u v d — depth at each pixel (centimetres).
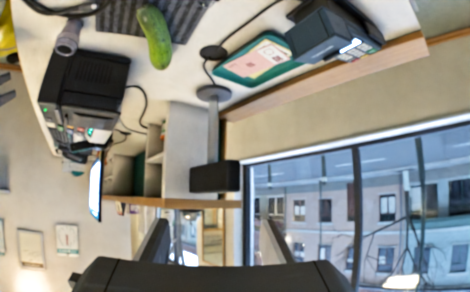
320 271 7.8
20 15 23.7
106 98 42.1
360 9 30.6
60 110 39.0
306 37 28.7
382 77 151.1
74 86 38.1
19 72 137.7
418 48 34.5
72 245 154.6
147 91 63.2
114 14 31.4
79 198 169.0
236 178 54.2
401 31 33.3
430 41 115.9
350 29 28.2
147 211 118.8
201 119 76.3
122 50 42.8
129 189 155.2
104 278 6.6
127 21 33.8
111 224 183.6
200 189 61.6
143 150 141.5
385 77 149.1
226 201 77.8
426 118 122.9
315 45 27.9
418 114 127.9
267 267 8.1
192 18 35.2
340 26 26.5
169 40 37.4
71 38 29.1
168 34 36.1
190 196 69.9
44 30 30.3
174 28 37.5
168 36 36.4
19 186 133.7
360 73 48.3
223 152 80.5
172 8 32.3
